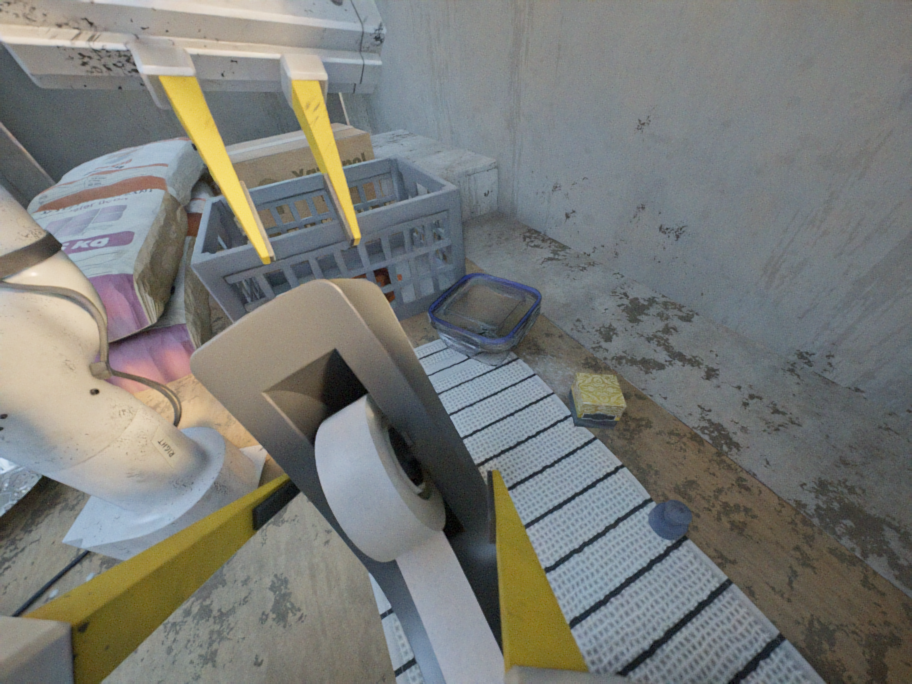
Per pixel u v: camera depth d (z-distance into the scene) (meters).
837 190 0.366
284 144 0.824
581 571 0.312
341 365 0.117
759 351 0.487
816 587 0.289
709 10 0.398
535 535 0.338
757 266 0.466
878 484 0.343
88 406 0.252
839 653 0.259
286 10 0.130
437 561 0.106
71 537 0.314
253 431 0.101
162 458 0.311
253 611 0.318
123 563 0.068
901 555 0.299
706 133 0.448
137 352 0.531
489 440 0.422
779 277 0.448
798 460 0.369
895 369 0.386
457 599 0.101
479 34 0.749
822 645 0.263
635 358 0.502
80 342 0.266
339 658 0.287
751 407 0.422
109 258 0.512
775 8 0.352
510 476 0.386
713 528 0.329
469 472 0.117
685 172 0.495
